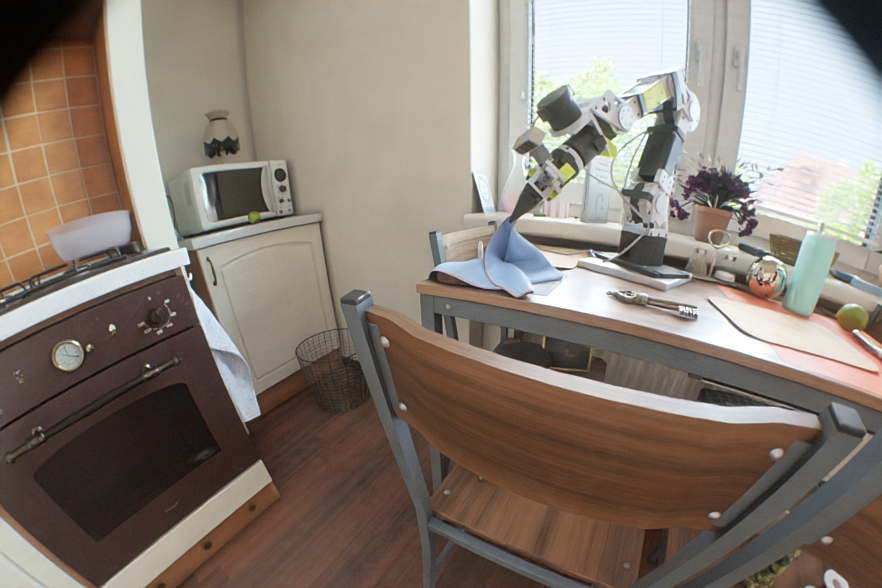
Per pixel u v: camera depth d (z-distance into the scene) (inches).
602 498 8.19
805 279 17.05
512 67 32.68
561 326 17.33
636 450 6.52
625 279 22.98
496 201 45.23
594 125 15.82
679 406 5.60
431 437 11.69
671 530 17.52
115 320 18.27
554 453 7.86
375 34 30.91
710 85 23.08
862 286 22.27
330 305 62.28
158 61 29.92
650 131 19.52
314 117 42.78
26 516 12.95
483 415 8.52
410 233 45.91
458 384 8.37
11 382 11.80
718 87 22.71
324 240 55.91
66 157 18.86
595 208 32.29
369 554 33.58
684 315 16.31
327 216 52.54
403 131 37.65
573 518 19.21
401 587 30.31
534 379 6.68
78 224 23.07
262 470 35.58
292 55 37.70
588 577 15.70
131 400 20.72
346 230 51.95
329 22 32.02
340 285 59.65
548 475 8.60
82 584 17.10
